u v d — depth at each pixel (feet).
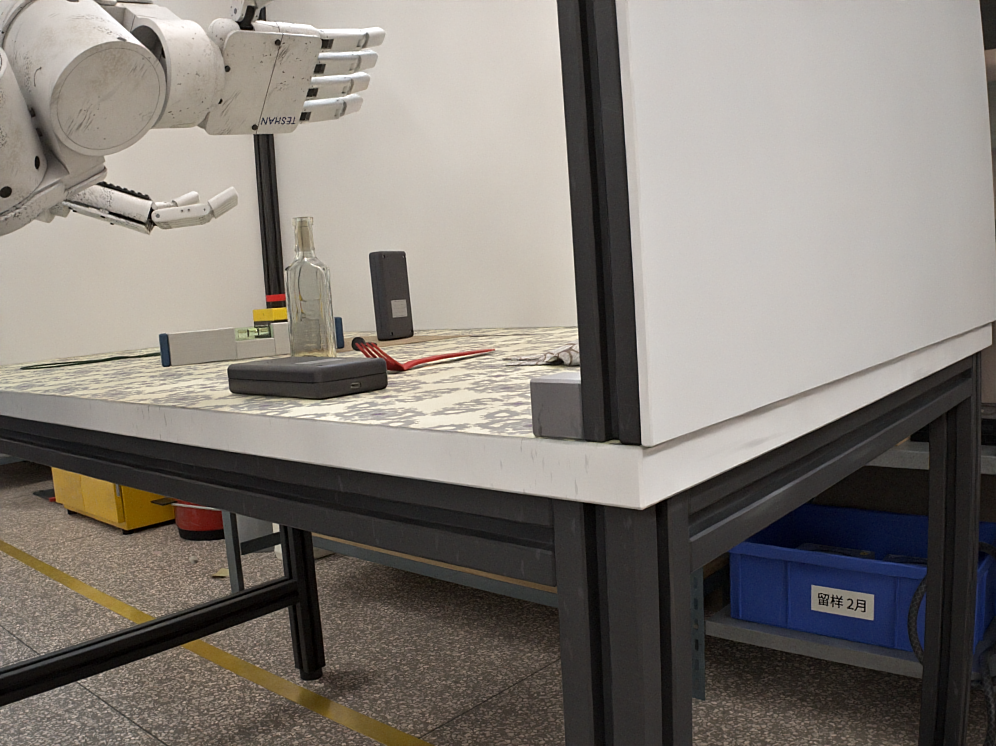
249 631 6.859
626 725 1.316
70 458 2.615
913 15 2.173
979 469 3.041
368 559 7.084
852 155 1.779
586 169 1.205
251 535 9.006
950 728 3.072
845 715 4.850
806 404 1.648
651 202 1.175
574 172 1.217
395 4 4.796
